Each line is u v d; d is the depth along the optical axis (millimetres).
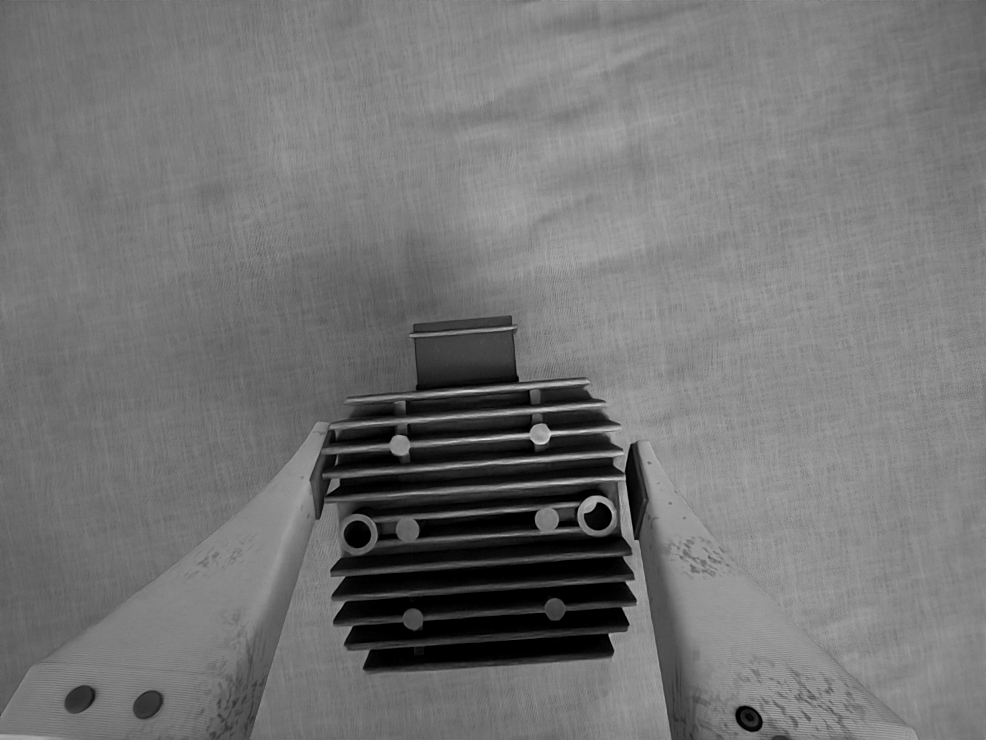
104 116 291
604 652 158
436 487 162
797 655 122
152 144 290
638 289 276
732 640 125
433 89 282
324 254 285
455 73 281
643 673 276
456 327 174
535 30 279
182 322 289
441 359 174
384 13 283
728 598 133
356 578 174
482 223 281
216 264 288
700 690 117
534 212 279
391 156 283
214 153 288
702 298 275
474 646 168
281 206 286
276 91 286
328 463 172
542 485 160
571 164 278
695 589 134
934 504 268
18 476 294
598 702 277
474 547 172
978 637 267
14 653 294
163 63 290
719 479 274
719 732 111
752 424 273
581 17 278
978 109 267
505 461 161
